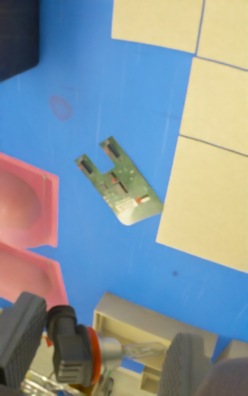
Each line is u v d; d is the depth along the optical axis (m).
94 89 0.209
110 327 0.402
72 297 0.400
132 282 0.324
